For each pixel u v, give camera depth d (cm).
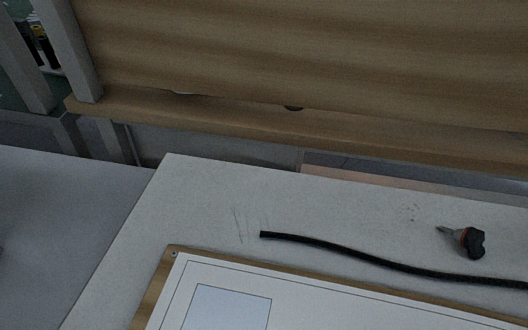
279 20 59.0
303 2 56.3
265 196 57.9
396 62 59.7
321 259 50.0
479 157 64.2
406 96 63.5
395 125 70.6
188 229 53.5
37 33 92.2
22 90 77.5
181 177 60.9
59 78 91.6
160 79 72.5
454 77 59.5
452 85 60.5
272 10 58.2
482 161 64.2
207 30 63.0
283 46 61.9
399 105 65.0
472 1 51.9
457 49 56.5
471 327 42.4
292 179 60.6
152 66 70.8
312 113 73.4
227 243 51.8
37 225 60.4
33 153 72.5
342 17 56.6
